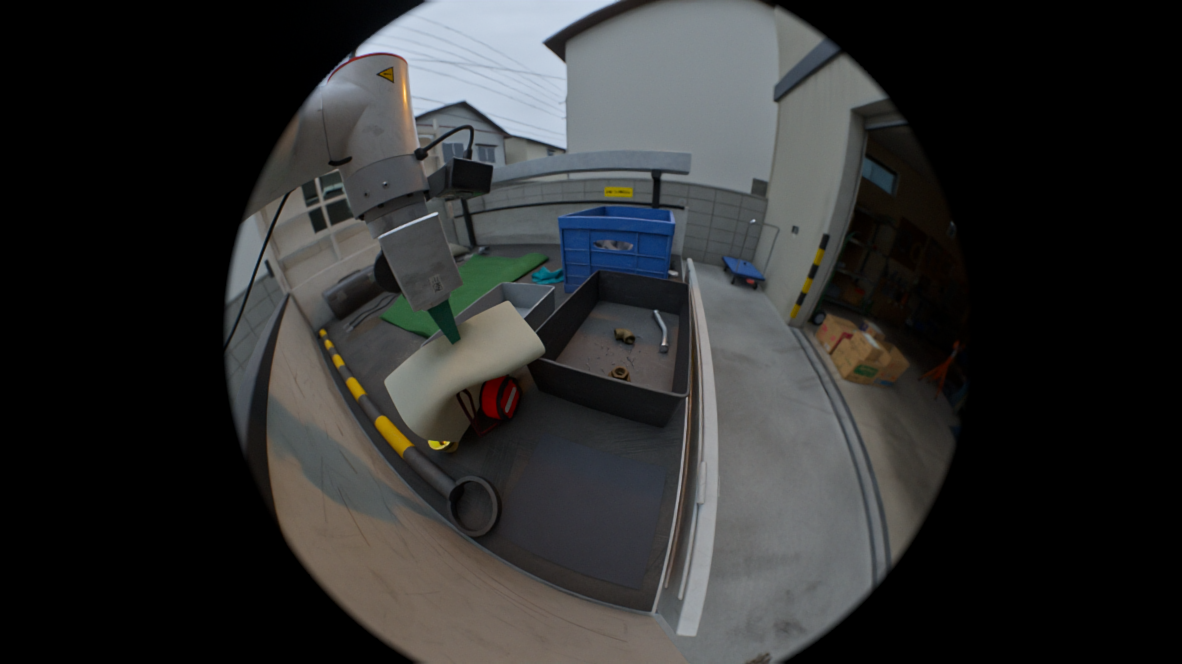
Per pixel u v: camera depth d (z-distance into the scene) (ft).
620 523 0.722
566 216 2.039
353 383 1.114
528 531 0.678
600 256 2.087
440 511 0.678
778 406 3.313
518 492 0.821
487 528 0.626
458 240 5.313
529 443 1.047
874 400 2.806
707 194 7.992
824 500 1.699
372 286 2.737
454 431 0.840
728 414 3.334
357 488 0.322
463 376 0.718
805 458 2.364
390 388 0.590
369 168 0.251
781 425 2.975
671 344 1.686
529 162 2.929
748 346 4.816
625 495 0.827
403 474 0.776
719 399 3.617
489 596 0.268
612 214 3.239
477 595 0.248
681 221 3.437
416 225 0.368
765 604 0.881
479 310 1.809
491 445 1.016
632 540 0.658
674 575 0.666
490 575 0.392
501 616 0.205
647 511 0.759
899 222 3.622
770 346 4.787
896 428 1.981
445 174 0.465
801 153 3.918
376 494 0.396
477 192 0.548
